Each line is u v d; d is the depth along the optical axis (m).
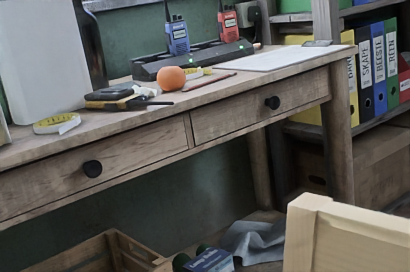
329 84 1.280
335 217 0.407
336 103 1.294
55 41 0.967
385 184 1.787
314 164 1.739
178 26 1.279
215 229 1.721
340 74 1.277
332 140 1.348
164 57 1.266
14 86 0.927
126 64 1.410
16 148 0.793
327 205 0.425
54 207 0.862
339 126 1.311
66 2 0.975
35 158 0.788
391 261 0.372
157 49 1.466
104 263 1.311
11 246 1.282
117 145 0.919
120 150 0.924
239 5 1.601
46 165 0.840
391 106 1.732
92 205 1.410
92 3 1.295
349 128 1.339
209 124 1.048
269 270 1.359
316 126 1.670
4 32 0.899
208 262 1.187
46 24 0.950
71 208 1.371
